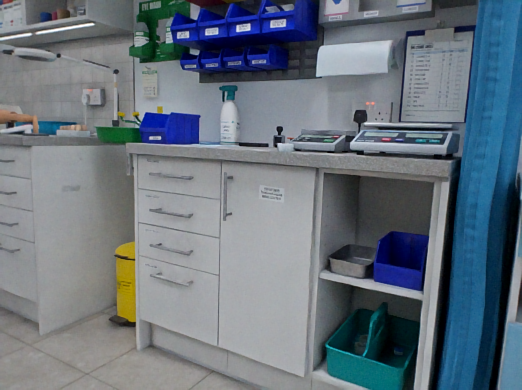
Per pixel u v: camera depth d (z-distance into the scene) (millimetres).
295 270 1322
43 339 1829
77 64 2363
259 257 1388
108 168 2075
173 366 1656
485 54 1000
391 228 1538
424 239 1337
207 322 1541
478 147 996
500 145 992
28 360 1661
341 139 1330
